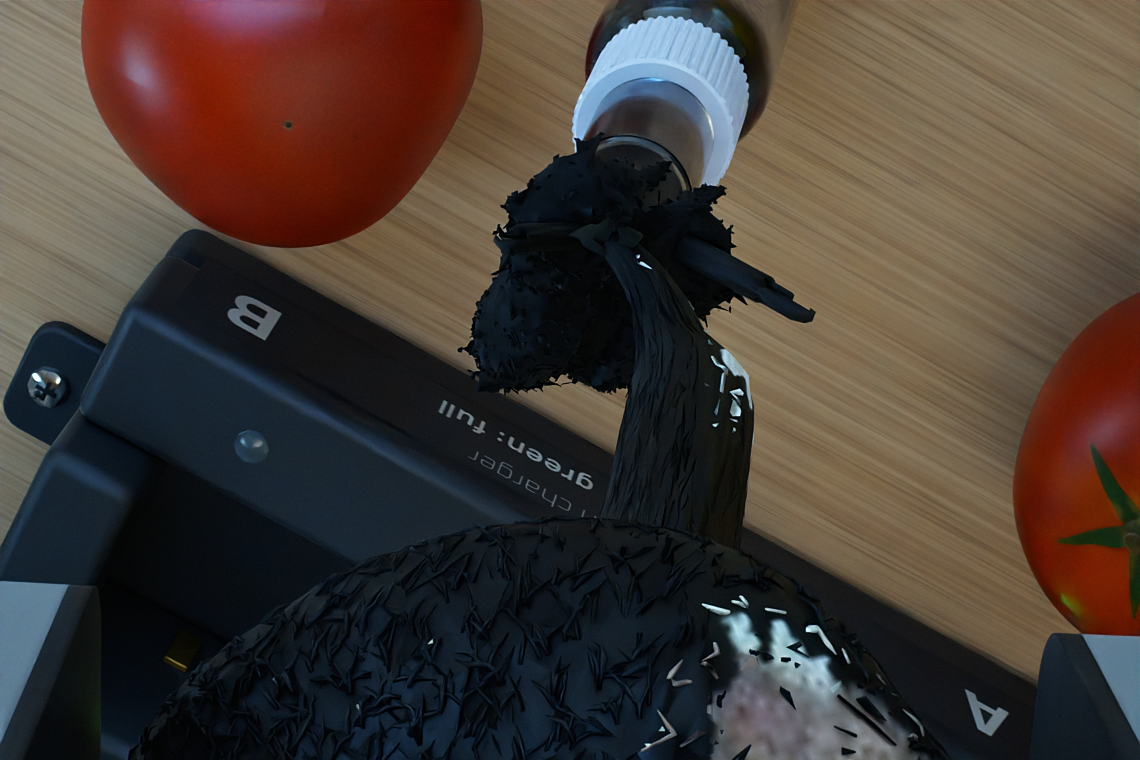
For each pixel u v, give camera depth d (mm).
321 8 424
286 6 424
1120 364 437
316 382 475
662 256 279
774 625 174
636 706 168
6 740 155
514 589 173
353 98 429
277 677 174
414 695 170
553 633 170
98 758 186
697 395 244
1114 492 438
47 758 162
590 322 281
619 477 236
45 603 176
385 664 171
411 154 444
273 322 484
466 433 485
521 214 271
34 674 164
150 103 431
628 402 249
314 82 427
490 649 170
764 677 172
